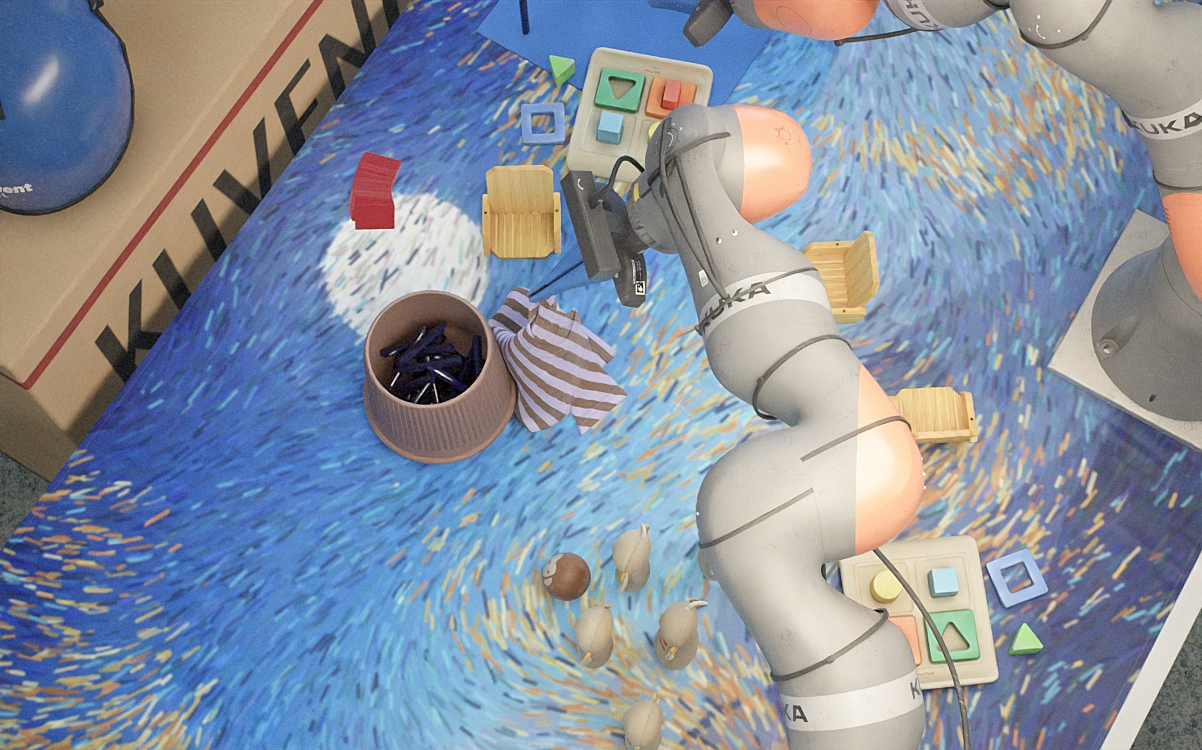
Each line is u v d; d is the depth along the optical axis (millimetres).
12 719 2274
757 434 2383
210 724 2265
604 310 2452
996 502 2340
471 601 2312
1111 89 1886
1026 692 2251
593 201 2034
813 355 1815
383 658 2289
